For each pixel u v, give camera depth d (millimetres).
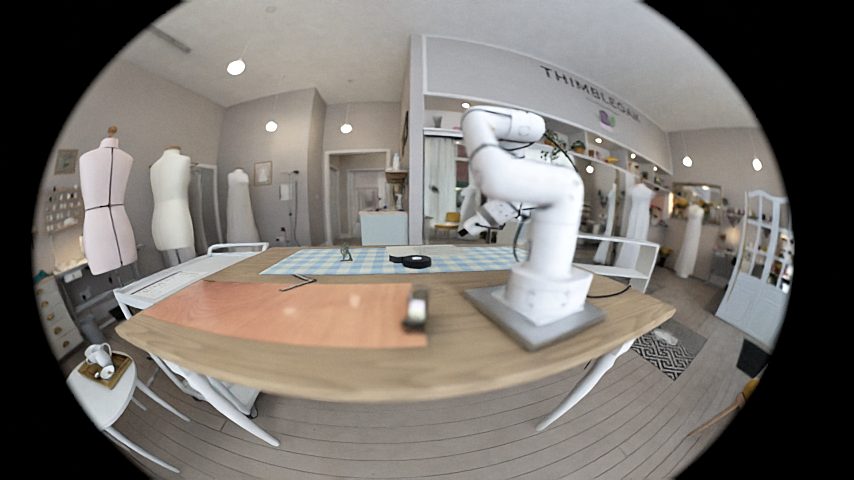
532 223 296
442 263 645
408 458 424
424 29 1143
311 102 2447
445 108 1863
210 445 245
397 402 730
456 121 1983
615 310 290
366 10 762
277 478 224
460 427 574
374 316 329
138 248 994
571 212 248
